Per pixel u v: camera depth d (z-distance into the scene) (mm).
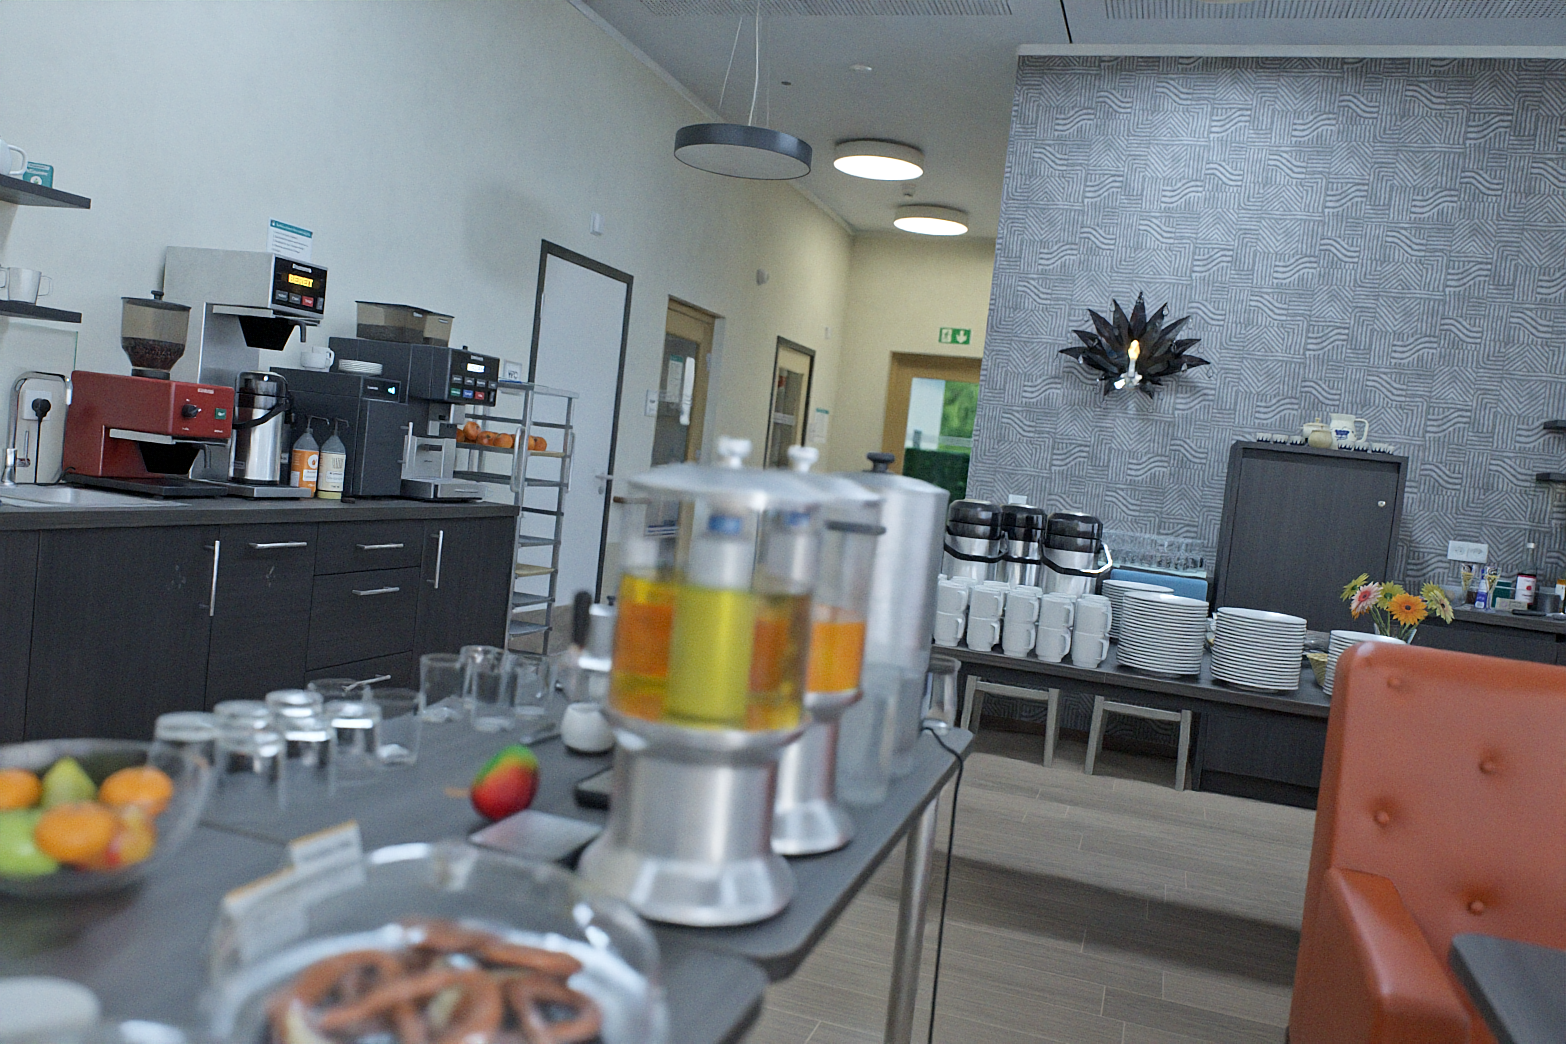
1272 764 5026
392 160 4747
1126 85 5734
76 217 3454
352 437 4106
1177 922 3512
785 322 9525
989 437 5954
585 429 6554
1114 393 5772
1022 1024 2742
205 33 3809
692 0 5776
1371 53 5400
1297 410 5529
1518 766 2004
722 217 8032
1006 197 5911
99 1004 910
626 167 6638
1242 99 5580
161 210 3731
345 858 1196
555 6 5746
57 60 3339
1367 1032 1542
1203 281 5643
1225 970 3192
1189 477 5675
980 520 3756
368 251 4677
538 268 5888
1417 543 5388
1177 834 4431
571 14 5893
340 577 3815
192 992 943
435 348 4337
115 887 1123
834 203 9995
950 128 7443
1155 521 5724
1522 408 5256
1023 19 5554
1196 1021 2860
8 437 3198
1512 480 5272
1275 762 5023
